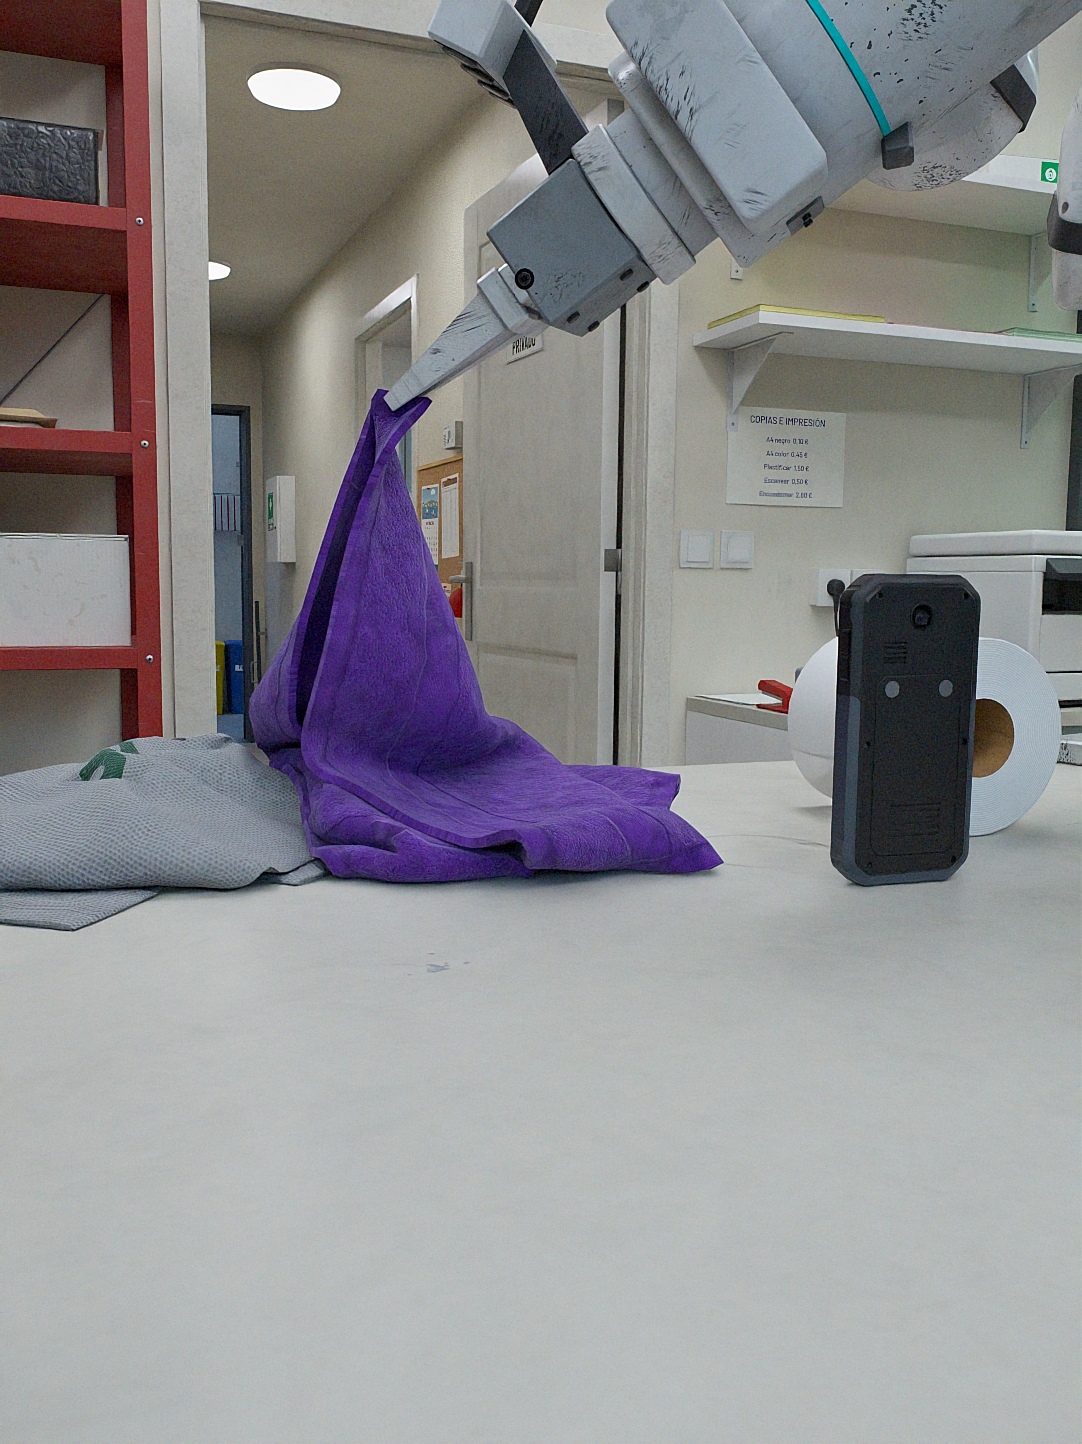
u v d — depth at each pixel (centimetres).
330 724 56.8
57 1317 21.7
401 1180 26.7
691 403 272.6
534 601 315.3
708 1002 38.3
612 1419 19.2
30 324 224.6
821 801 74.2
